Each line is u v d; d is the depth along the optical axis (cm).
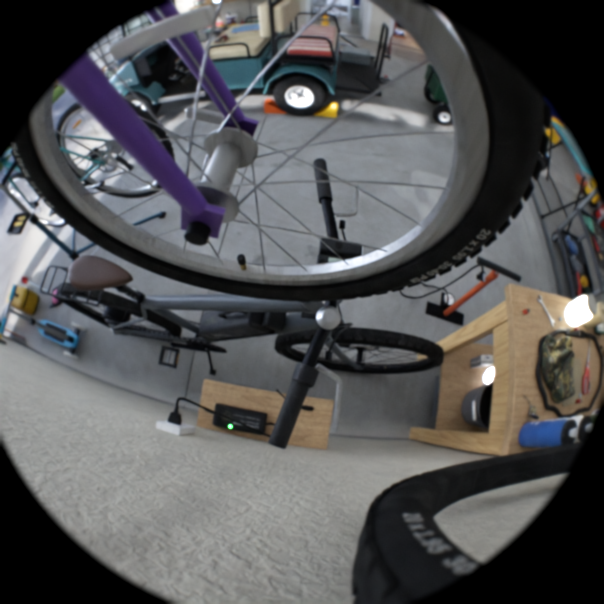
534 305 68.2
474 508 25.5
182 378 152.7
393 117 227.1
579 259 158.2
